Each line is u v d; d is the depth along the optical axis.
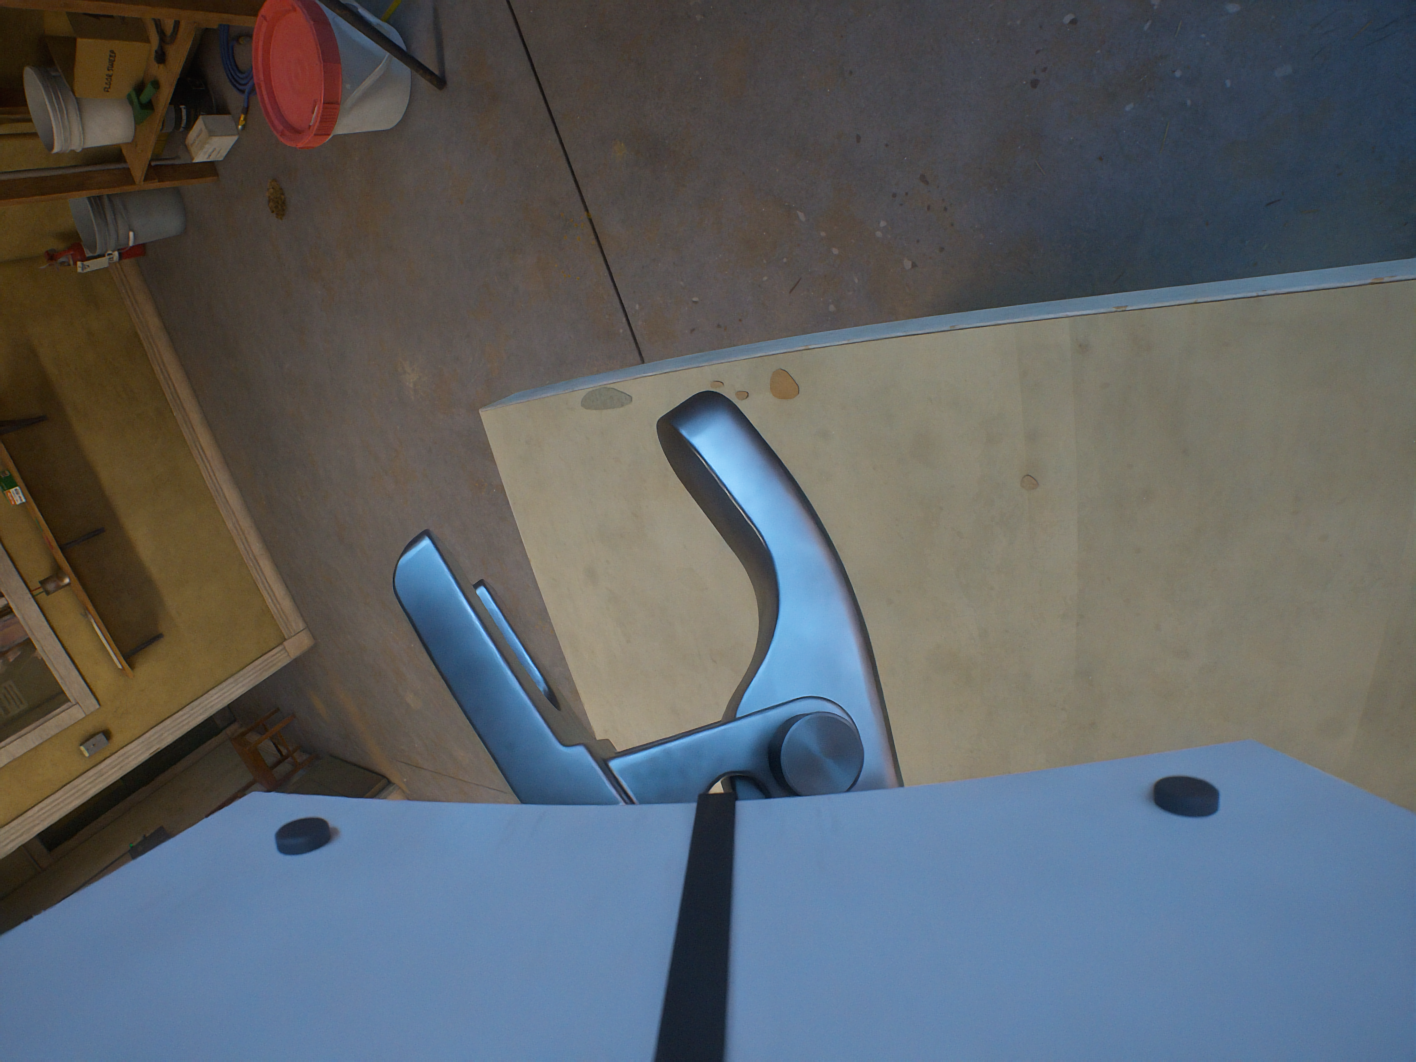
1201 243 0.765
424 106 1.372
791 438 0.318
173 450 2.830
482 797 2.957
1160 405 0.220
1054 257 0.883
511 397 0.438
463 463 1.874
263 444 2.647
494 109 1.280
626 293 1.328
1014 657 0.302
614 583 0.434
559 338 1.476
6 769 2.146
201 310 2.479
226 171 1.935
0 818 2.104
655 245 1.241
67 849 4.623
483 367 1.653
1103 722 0.289
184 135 1.992
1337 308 0.175
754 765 0.106
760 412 0.321
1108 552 0.256
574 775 0.098
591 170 1.234
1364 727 0.220
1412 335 0.166
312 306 1.975
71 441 2.462
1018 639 0.297
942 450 0.279
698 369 0.329
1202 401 0.211
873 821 0.061
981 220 0.916
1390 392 0.175
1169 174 0.750
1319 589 0.212
